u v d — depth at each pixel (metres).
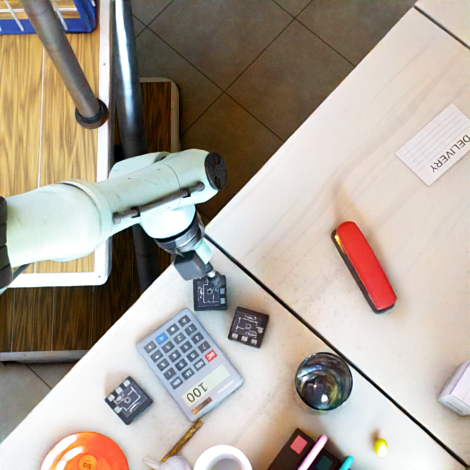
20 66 1.332
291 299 1.306
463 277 1.309
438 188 1.346
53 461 1.242
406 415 1.261
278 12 2.428
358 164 1.360
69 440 1.247
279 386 1.273
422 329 1.290
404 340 1.286
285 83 2.372
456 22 1.418
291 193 1.350
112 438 1.260
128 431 1.262
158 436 1.259
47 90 1.321
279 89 2.368
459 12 1.423
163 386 1.277
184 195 0.976
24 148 1.298
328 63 2.385
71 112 1.311
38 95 1.319
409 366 1.276
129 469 1.248
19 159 1.293
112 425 1.265
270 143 2.328
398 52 1.407
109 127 1.318
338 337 1.290
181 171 0.990
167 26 2.426
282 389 1.272
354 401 1.265
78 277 1.246
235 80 2.379
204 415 1.265
